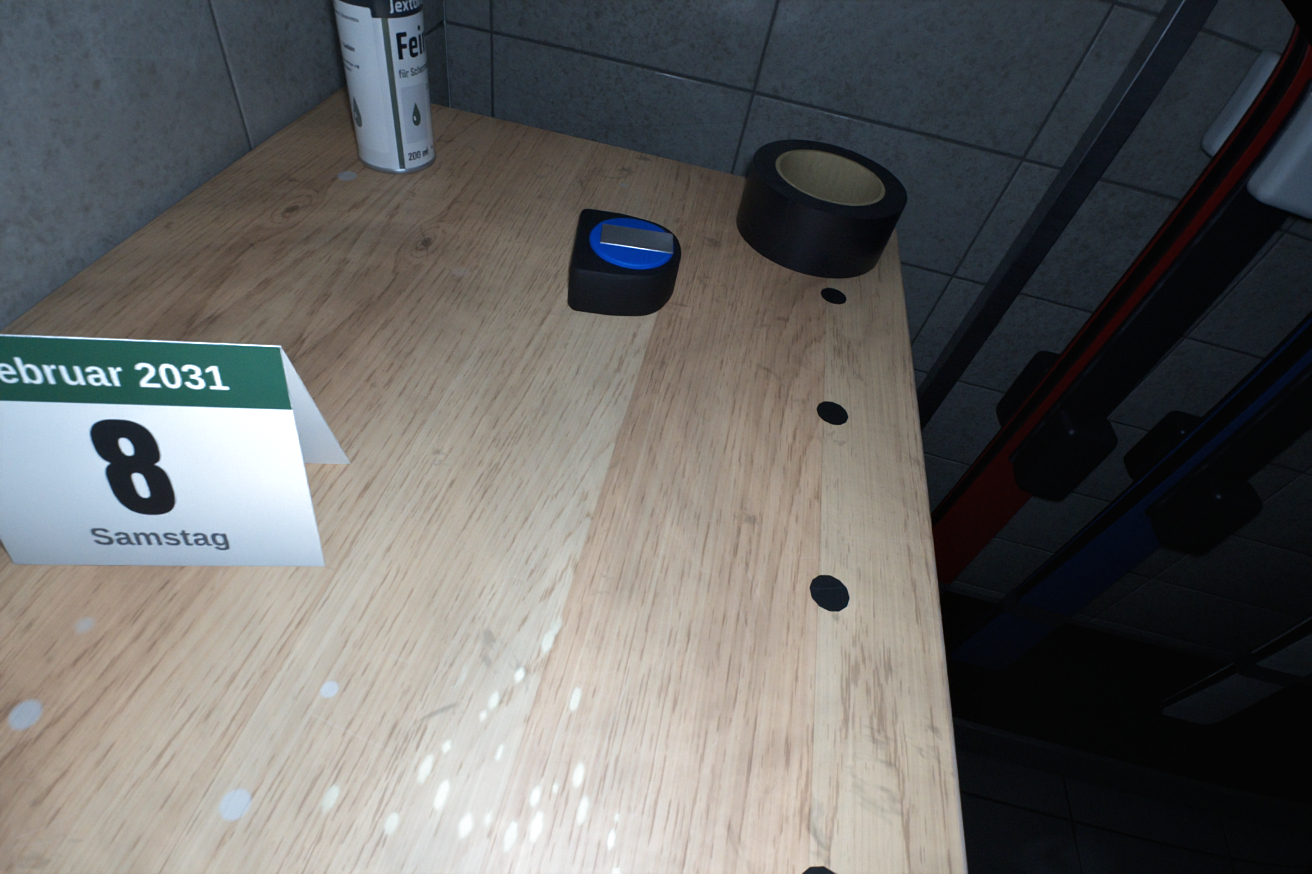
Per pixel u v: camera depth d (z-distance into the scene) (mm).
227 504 245
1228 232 586
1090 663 1244
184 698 228
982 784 1117
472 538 287
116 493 237
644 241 396
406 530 285
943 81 659
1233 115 579
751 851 222
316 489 292
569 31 701
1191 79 607
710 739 245
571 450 328
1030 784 1128
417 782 222
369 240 419
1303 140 493
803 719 255
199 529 250
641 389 363
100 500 237
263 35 461
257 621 249
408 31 414
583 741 238
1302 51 489
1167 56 574
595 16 685
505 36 720
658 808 227
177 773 212
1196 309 642
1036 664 1226
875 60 659
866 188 485
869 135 712
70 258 362
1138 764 1123
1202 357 813
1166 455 825
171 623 244
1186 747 1156
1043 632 1090
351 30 406
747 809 231
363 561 272
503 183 489
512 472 314
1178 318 652
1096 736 1147
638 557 293
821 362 402
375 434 317
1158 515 820
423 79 445
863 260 461
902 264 815
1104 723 1166
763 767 241
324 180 458
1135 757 1131
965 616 1263
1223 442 752
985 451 879
